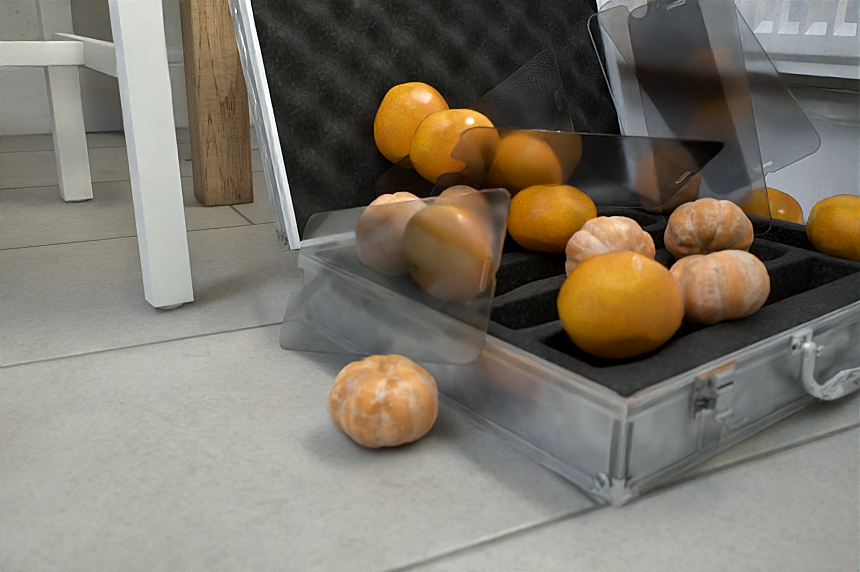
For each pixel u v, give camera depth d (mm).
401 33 688
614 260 421
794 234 695
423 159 585
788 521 387
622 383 397
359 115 653
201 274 727
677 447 416
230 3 611
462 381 472
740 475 425
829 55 823
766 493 409
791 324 478
